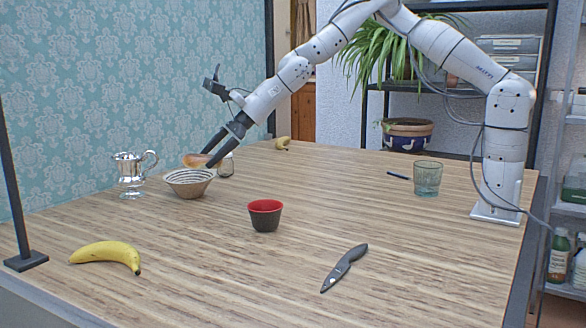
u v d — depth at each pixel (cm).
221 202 120.4
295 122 459.7
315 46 109.8
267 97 108.3
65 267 85.6
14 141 107.0
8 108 104.8
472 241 96.0
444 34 105.9
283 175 144.8
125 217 110.3
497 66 105.3
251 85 185.5
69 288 78.2
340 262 84.9
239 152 175.8
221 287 78.3
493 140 102.7
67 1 113.5
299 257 89.2
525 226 105.0
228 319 69.2
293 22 476.6
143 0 133.4
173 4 143.6
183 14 147.8
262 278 81.3
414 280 80.3
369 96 258.9
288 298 74.9
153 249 93.0
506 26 212.7
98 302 73.9
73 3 114.9
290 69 107.1
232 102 176.3
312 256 89.6
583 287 186.9
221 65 167.6
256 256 89.7
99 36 122.5
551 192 180.6
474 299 74.3
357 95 262.7
